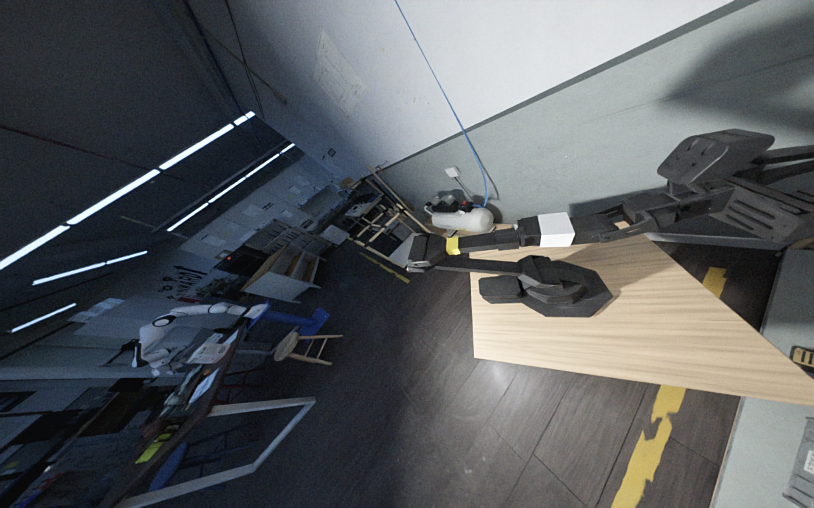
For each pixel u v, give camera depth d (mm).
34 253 2158
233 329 1909
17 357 3387
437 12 586
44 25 964
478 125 873
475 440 825
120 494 927
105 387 3558
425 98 879
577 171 843
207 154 2964
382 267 2422
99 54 1190
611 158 726
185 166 2840
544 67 582
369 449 1032
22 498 1612
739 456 468
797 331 539
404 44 713
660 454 577
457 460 813
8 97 1087
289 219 4066
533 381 855
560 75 581
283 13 836
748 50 401
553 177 934
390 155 1491
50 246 2350
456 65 693
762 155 182
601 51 499
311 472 1118
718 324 298
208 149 2867
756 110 465
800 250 635
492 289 516
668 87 499
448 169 1233
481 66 658
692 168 163
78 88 1260
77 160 1665
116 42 1196
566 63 551
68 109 1319
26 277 2543
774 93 432
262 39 1035
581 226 252
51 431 2699
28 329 3793
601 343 357
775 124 470
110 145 1754
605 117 621
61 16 976
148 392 3113
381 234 3300
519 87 661
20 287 2639
